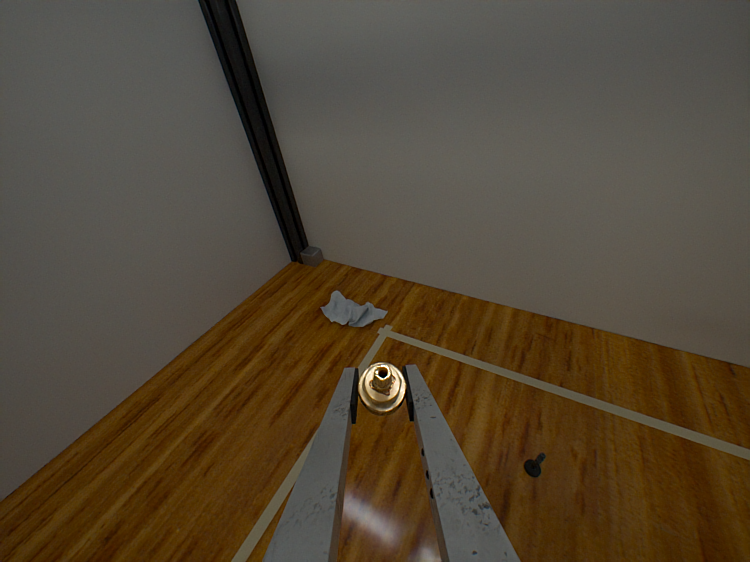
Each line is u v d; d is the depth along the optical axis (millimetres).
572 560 266
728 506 284
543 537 281
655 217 339
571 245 405
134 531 320
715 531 271
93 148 356
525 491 310
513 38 305
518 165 376
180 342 516
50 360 368
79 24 322
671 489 298
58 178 336
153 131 406
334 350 488
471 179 417
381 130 438
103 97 353
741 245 317
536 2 281
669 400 367
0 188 301
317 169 548
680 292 374
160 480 358
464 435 361
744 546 262
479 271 509
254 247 611
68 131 334
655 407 362
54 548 316
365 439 370
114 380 438
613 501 296
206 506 331
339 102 444
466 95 357
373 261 630
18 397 350
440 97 372
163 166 427
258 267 634
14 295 327
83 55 330
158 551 304
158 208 434
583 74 296
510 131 357
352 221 587
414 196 480
